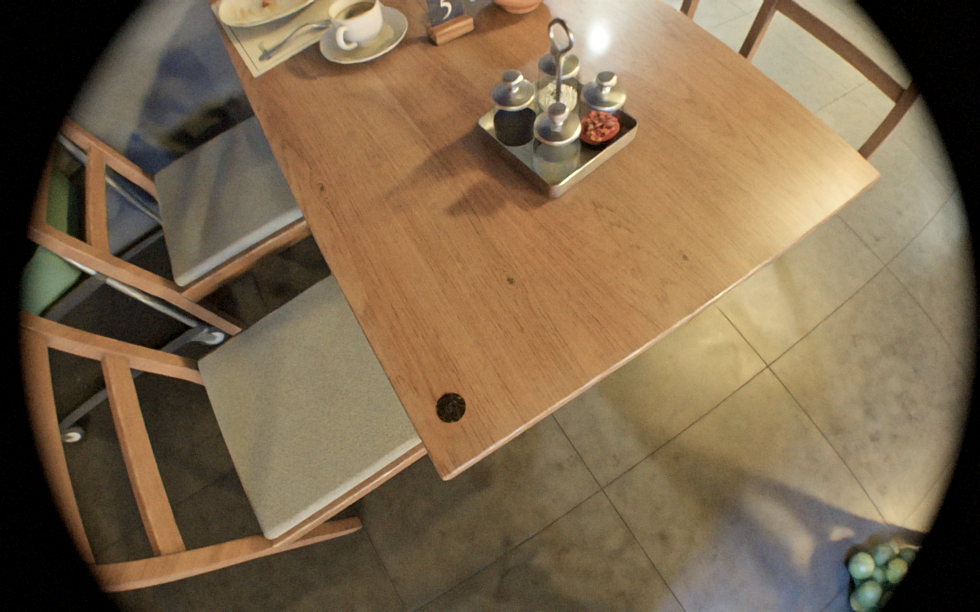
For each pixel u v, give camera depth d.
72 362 1.189
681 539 1.017
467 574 1.033
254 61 0.691
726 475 1.061
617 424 1.134
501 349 0.461
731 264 0.473
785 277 1.240
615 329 0.458
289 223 0.934
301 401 0.751
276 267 1.412
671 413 1.131
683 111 0.560
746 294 1.232
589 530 1.046
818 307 1.196
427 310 0.486
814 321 1.182
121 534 1.125
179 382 1.292
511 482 1.105
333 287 0.829
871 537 0.957
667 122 0.555
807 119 0.541
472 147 0.566
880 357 1.123
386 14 0.680
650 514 1.046
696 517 1.032
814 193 0.498
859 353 1.135
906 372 1.098
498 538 1.059
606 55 0.612
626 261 0.486
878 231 1.267
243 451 0.726
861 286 1.206
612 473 1.091
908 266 1.213
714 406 1.127
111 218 1.217
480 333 0.470
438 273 0.502
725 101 0.562
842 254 1.249
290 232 0.935
